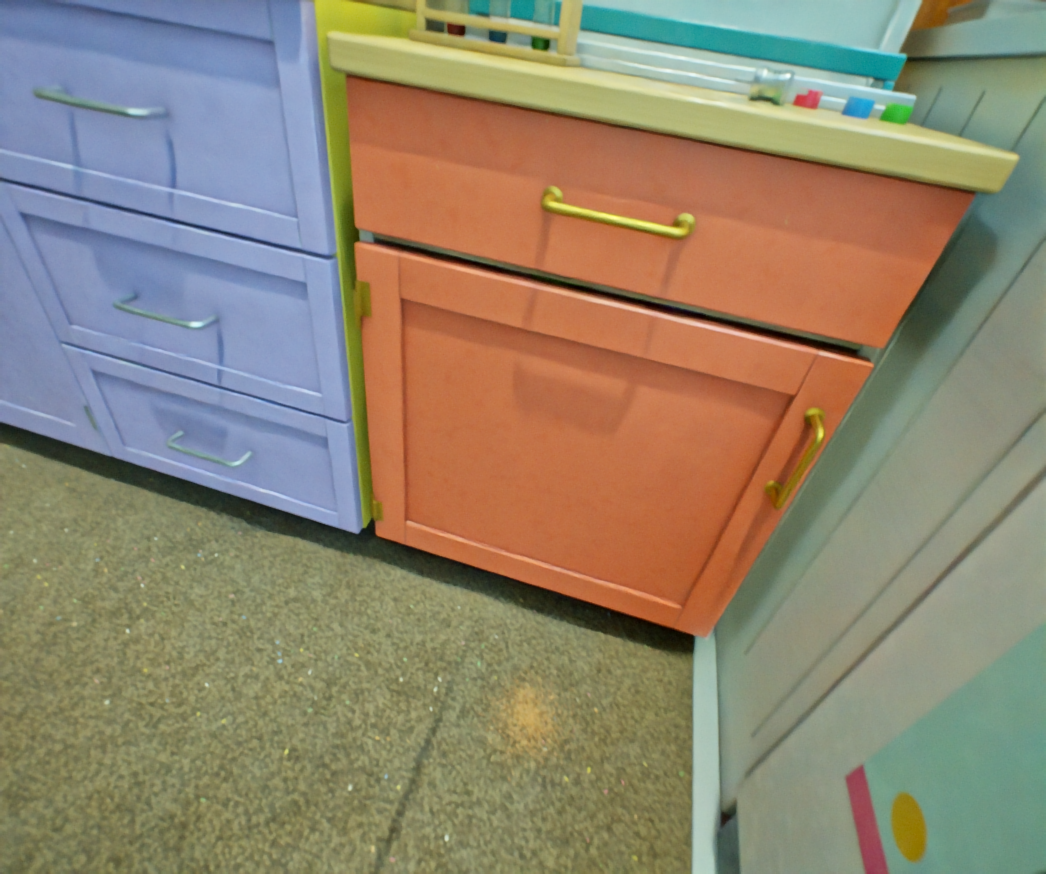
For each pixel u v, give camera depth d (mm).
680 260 503
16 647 752
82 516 945
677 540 715
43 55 554
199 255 642
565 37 533
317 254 612
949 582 380
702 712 810
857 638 504
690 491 662
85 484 1004
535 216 515
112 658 758
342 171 576
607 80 438
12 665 733
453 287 580
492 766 713
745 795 610
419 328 630
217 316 690
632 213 490
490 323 601
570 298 551
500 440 697
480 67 445
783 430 573
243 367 738
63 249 702
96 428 905
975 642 343
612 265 522
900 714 394
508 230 530
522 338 601
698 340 541
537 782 705
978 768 316
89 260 700
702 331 534
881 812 386
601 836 666
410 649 829
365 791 671
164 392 814
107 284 717
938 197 423
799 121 409
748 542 675
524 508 758
